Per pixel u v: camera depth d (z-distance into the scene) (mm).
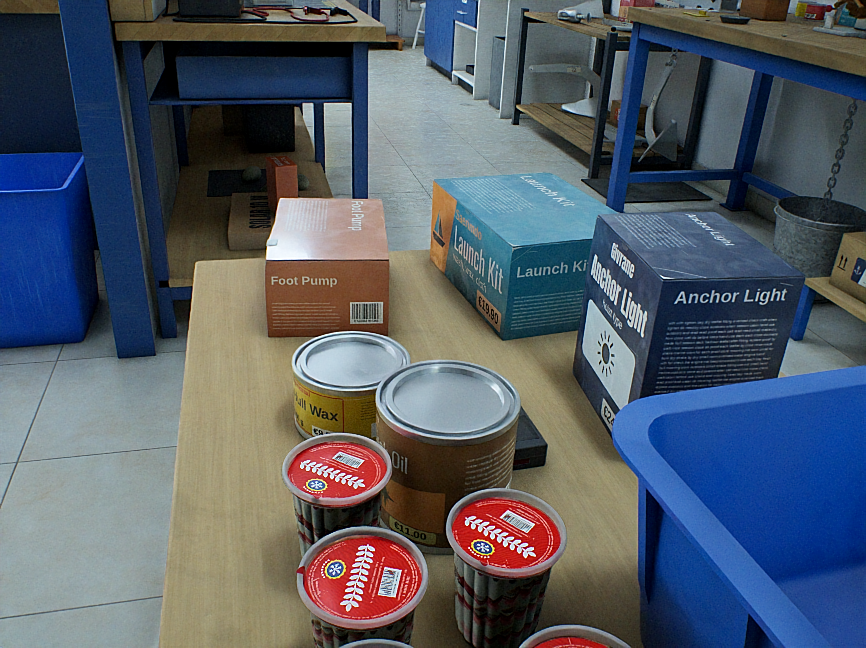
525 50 4621
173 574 500
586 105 4537
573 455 635
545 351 793
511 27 4725
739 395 447
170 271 2137
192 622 466
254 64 1932
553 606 489
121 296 1976
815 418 462
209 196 2736
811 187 3077
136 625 1275
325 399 608
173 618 468
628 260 611
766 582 315
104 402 1866
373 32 1887
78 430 1758
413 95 5575
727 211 3419
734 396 446
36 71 2146
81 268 2115
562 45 4852
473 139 4437
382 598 392
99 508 1527
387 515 537
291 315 787
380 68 6636
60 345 2106
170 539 530
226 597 485
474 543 431
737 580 315
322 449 503
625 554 534
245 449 624
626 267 614
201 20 1801
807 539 499
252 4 2249
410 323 838
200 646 451
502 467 515
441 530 517
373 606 387
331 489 467
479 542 432
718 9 2927
